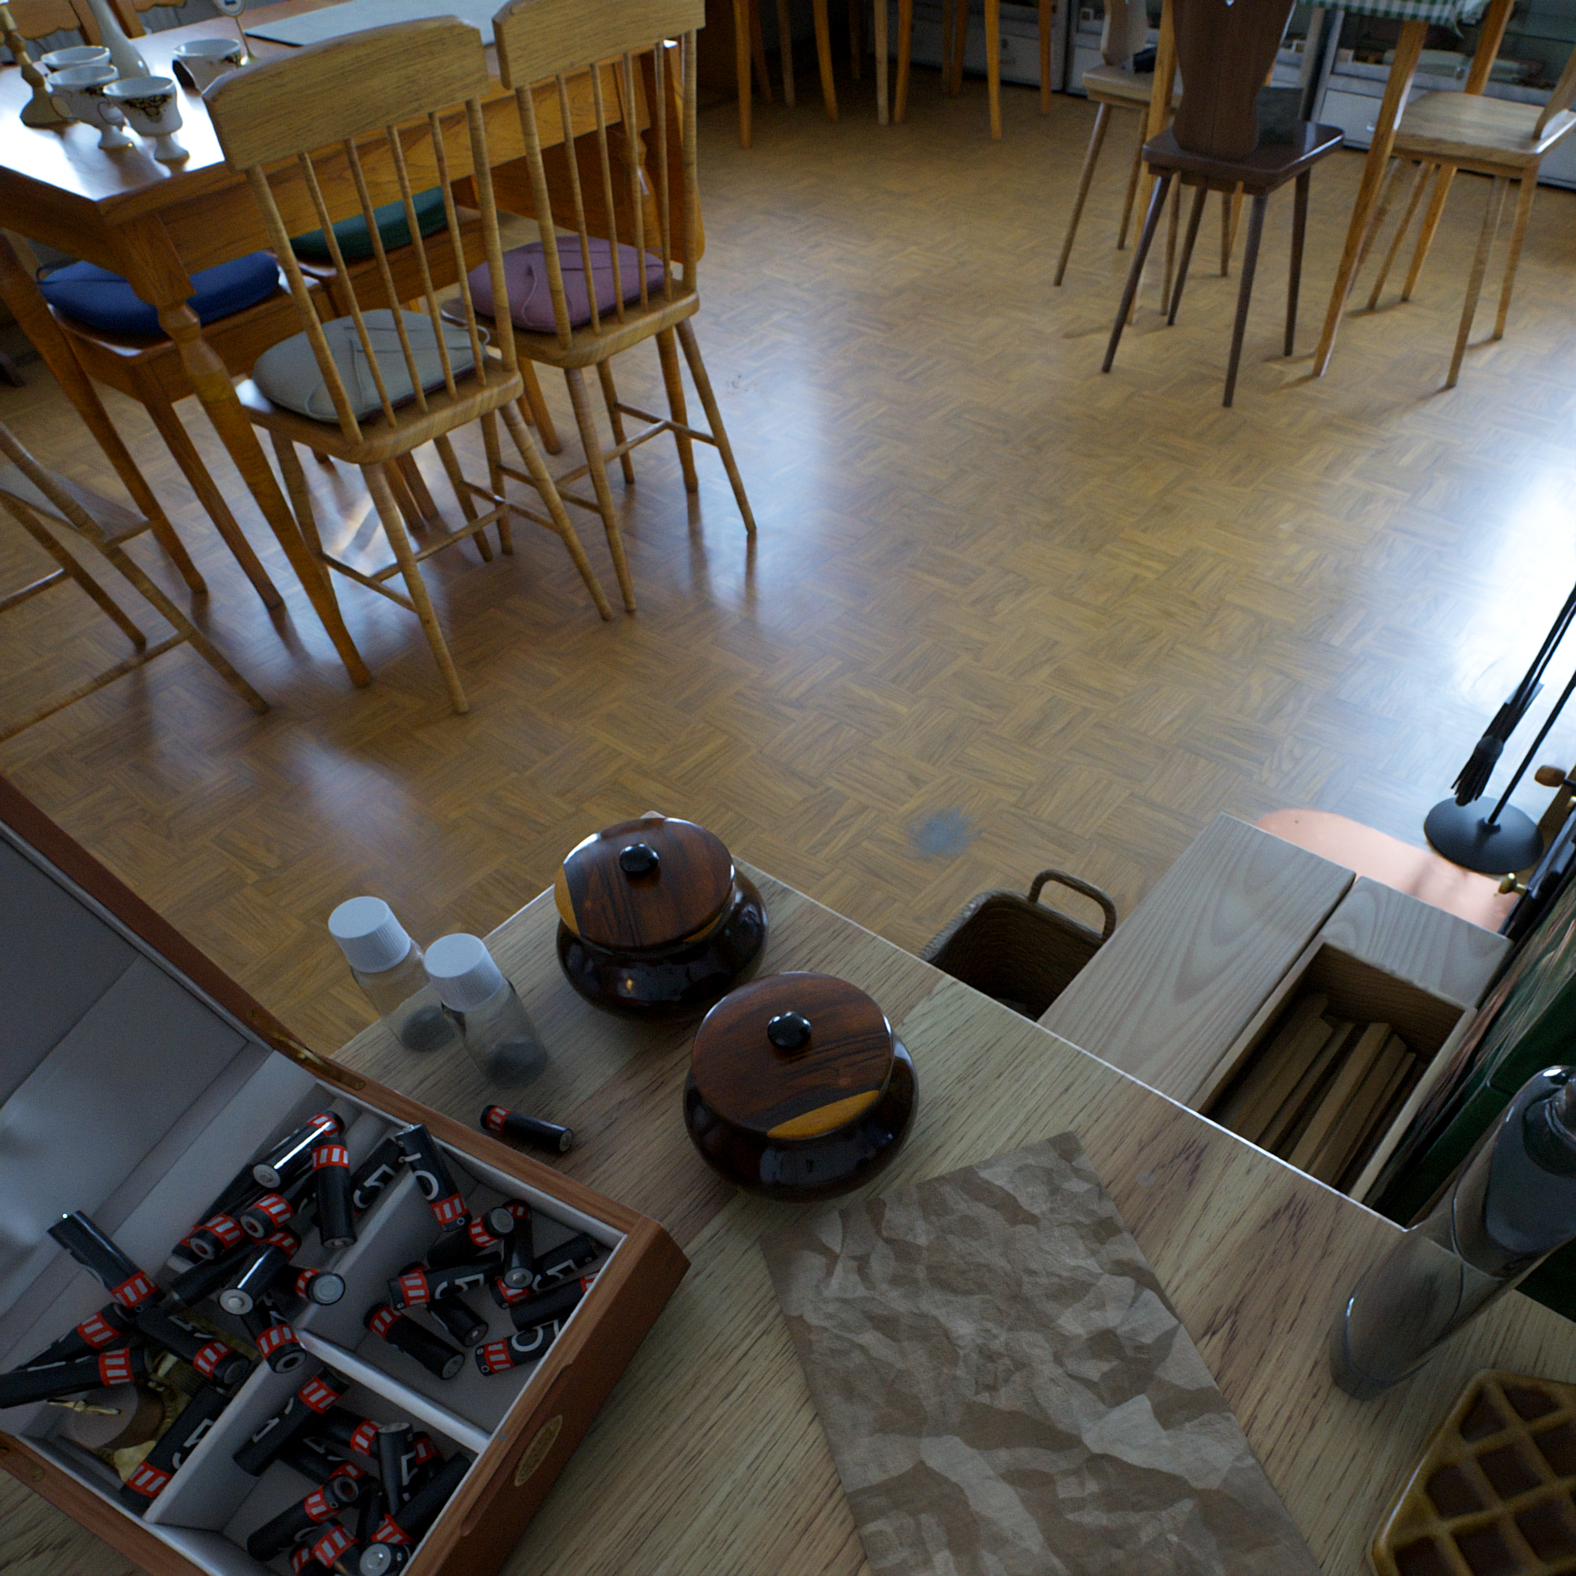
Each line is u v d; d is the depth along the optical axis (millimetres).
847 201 3495
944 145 3800
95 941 395
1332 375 2730
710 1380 474
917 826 1800
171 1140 452
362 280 2070
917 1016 589
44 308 1813
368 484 1705
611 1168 537
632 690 2024
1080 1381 470
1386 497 2385
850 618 2149
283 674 2069
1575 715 1941
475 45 1427
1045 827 1794
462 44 1414
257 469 1697
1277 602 2159
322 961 1647
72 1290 425
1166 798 1831
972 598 2183
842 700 1998
